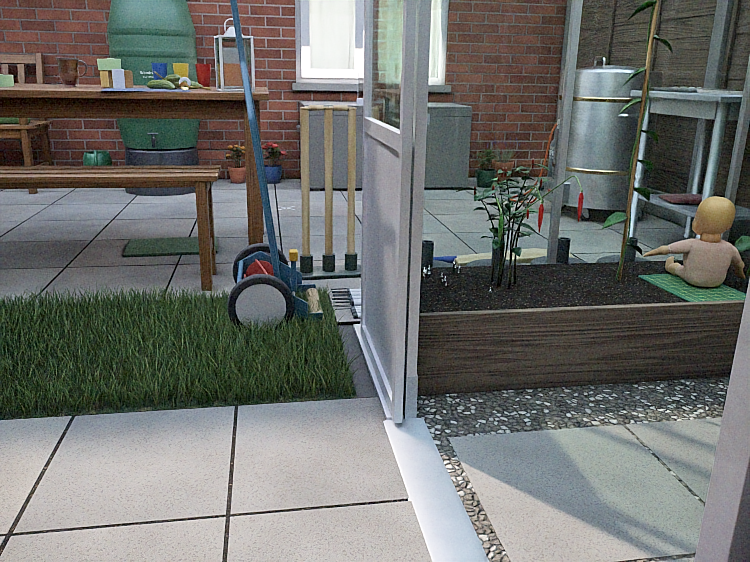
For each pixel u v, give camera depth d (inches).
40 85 113.99
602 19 185.80
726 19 134.20
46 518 49.27
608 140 145.26
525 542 47.71
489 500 52.33
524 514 50.74
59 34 182.79
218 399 67.57
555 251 89.99
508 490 53.63
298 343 76.89
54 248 121.84
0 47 181.36
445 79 205.38
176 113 99.91
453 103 201.88
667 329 71.80
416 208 58.15
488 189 74.39
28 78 184.75
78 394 65.81
